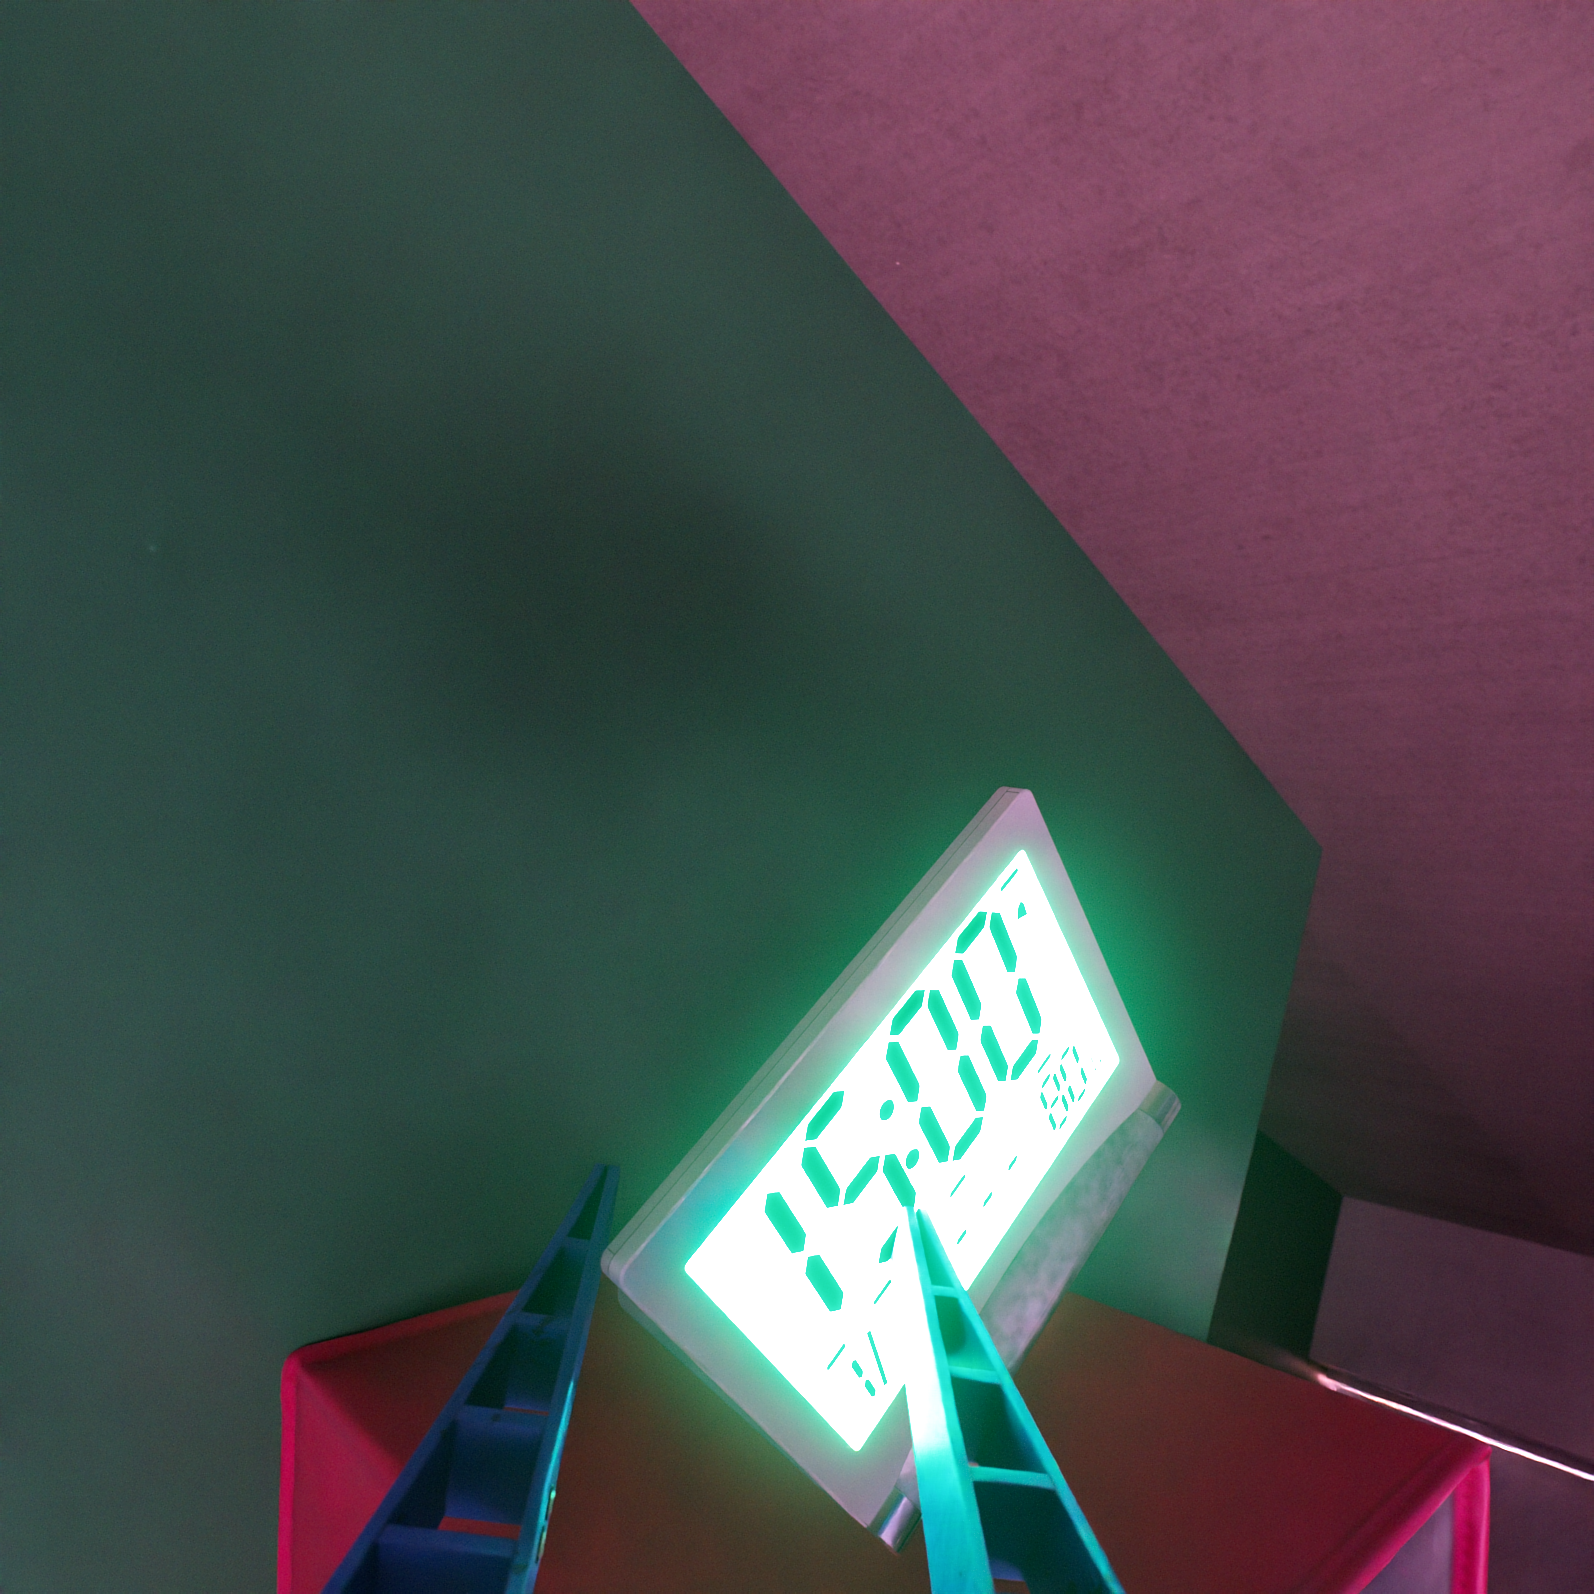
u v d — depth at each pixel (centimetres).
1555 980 138.0
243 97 34.9
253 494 35.3
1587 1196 220.0
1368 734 105.6
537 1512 11.4
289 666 36.1
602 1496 28.3
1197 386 76.1
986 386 83.6
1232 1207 80.6
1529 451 70.6
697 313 47.3
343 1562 10.5
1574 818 105.1
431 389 39.3
